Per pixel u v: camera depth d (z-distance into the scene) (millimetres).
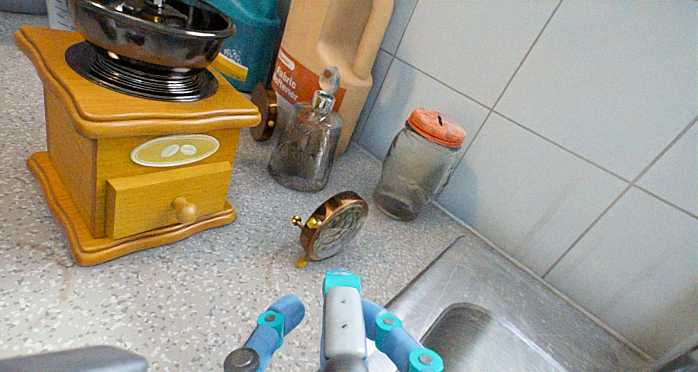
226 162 295
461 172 472
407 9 474
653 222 368
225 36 240
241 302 270
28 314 220
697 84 332
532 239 437
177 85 254
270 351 173
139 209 253
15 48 445
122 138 227
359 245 369
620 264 391
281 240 336
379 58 513
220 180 290
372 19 413
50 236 264
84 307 232
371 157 541
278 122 508
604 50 363
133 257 271
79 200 265
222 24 271
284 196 391
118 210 242
